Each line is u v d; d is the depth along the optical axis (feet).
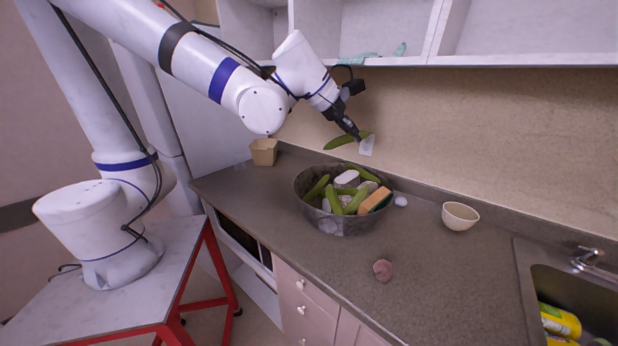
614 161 1.719
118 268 1.812
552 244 2.145
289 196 2.900
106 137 1.766
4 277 3.579
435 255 2.000
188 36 1.135
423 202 2.814
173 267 2.047
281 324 3.605
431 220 2.473
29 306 1.694
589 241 1.965
